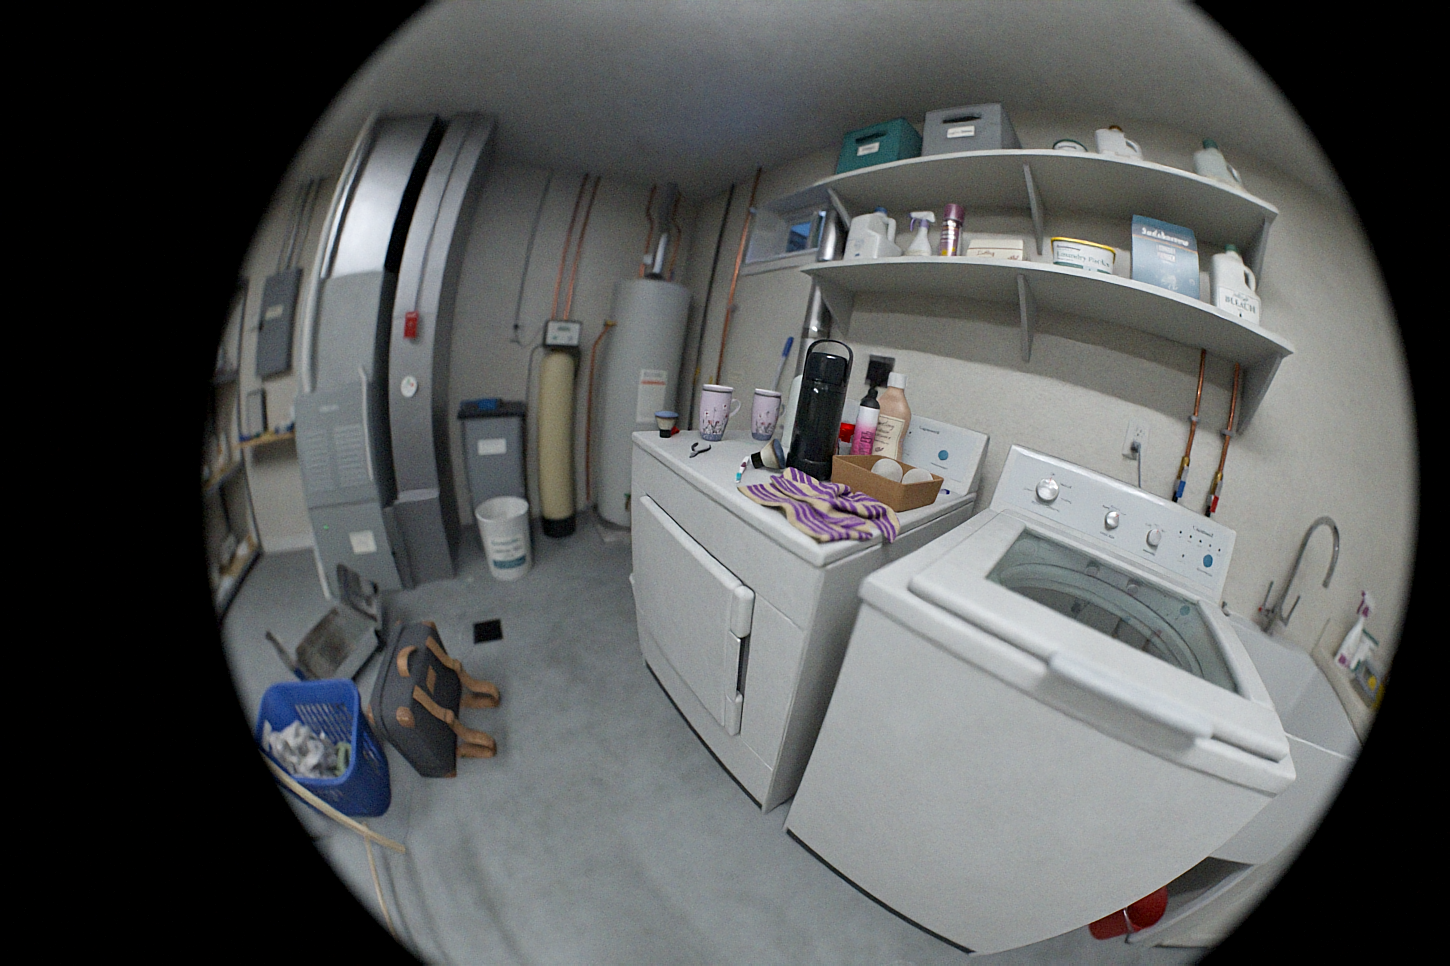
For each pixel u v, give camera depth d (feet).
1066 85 1.348
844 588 1.749
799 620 1.652
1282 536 1.081
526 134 2.626
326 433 1.494
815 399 2.320
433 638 1.992
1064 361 2.658
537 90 1.712
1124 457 2.359
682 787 2.494
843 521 1.762
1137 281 1.471
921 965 0.854
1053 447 2.846
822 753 1.670
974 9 0.865
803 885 1.720
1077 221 2.211
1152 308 1.592
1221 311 1.032
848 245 3.343
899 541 2.065
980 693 1.053
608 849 1.599
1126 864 0.445
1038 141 2.151
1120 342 2.232
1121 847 0.506
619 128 3.299
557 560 5.420
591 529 6.786
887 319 3.941
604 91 2.278
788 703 1.802
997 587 1.236
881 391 4.123
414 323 2.436
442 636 2.789
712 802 2.420
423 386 2.942
